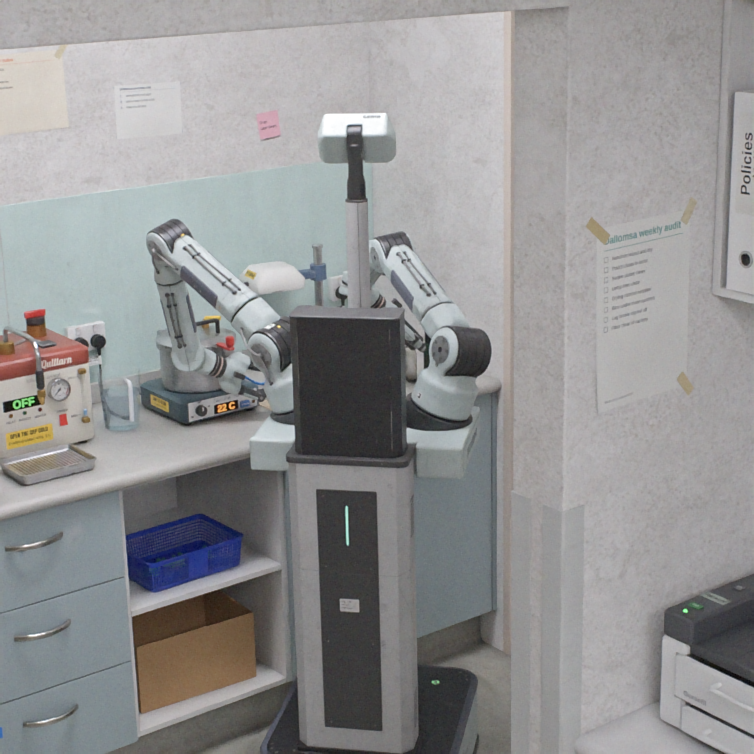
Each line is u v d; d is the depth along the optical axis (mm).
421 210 4705
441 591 4626
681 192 2445
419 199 4702
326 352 3457
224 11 1877
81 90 4214
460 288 4626
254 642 4334
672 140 2406
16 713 3827
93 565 3868
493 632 4827
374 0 2008
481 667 4708
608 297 2396
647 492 2556
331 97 4718
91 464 3886
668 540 2617
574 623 2513
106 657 3952
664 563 2624
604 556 2526
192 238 3873
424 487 4491
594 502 2482
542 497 2476
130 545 4258
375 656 3636
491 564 4730
